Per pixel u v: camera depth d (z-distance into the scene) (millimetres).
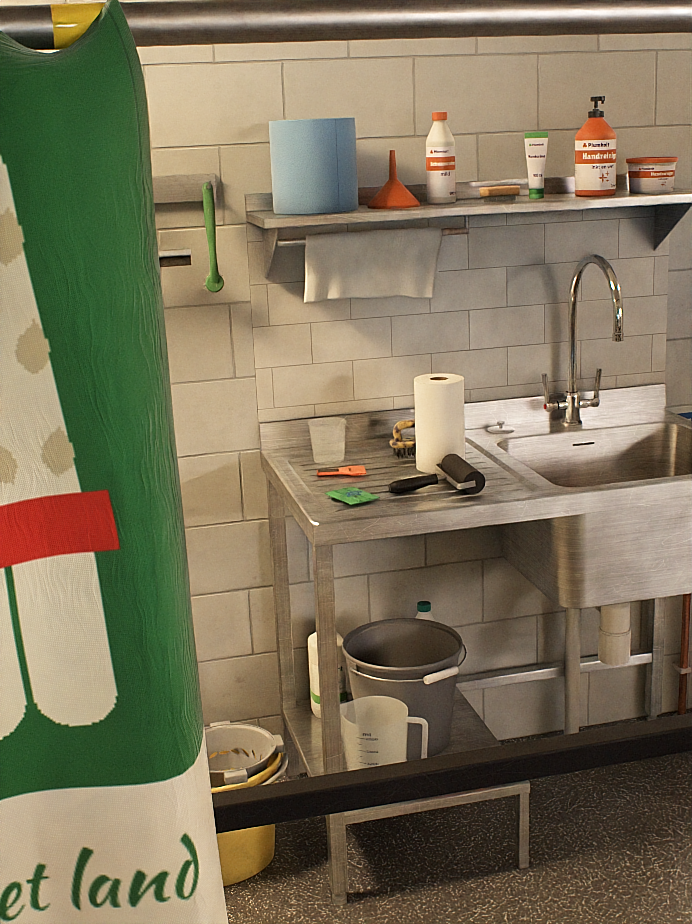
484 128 2856
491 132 2862
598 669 3259
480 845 2836
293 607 3058
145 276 898
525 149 2773
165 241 2746
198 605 2995
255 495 2957
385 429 2978
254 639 3056
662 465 3046
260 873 2765
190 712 971
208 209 2690
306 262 2650
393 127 2803
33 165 830
